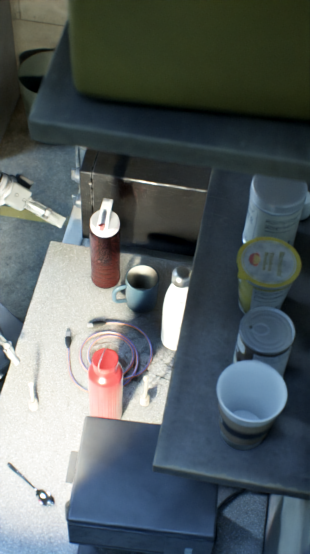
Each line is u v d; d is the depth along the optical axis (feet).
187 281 6.213
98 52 2.418
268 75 2.400
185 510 4.938
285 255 4.243
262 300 4.251
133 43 2.372
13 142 12.315
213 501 4.976
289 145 2.532
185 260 7.639
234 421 3.749
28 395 6.575
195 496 4.989
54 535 5.945
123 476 5.045
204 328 4.387
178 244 7.505
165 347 6.874
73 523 4.902
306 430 4.070
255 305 4.309
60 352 6.810
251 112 2.537
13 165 12.052
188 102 2.526
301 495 3.908
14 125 12.518
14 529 5.959
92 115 2.575
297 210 4.393
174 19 2.285
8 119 12.515
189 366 4.252
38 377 6.670
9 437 6.364
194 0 2.230
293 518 4.613
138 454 5.130
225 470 3.936
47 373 6.694
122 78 2.481
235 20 2.261
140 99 2.544
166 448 3.989
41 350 6.815
